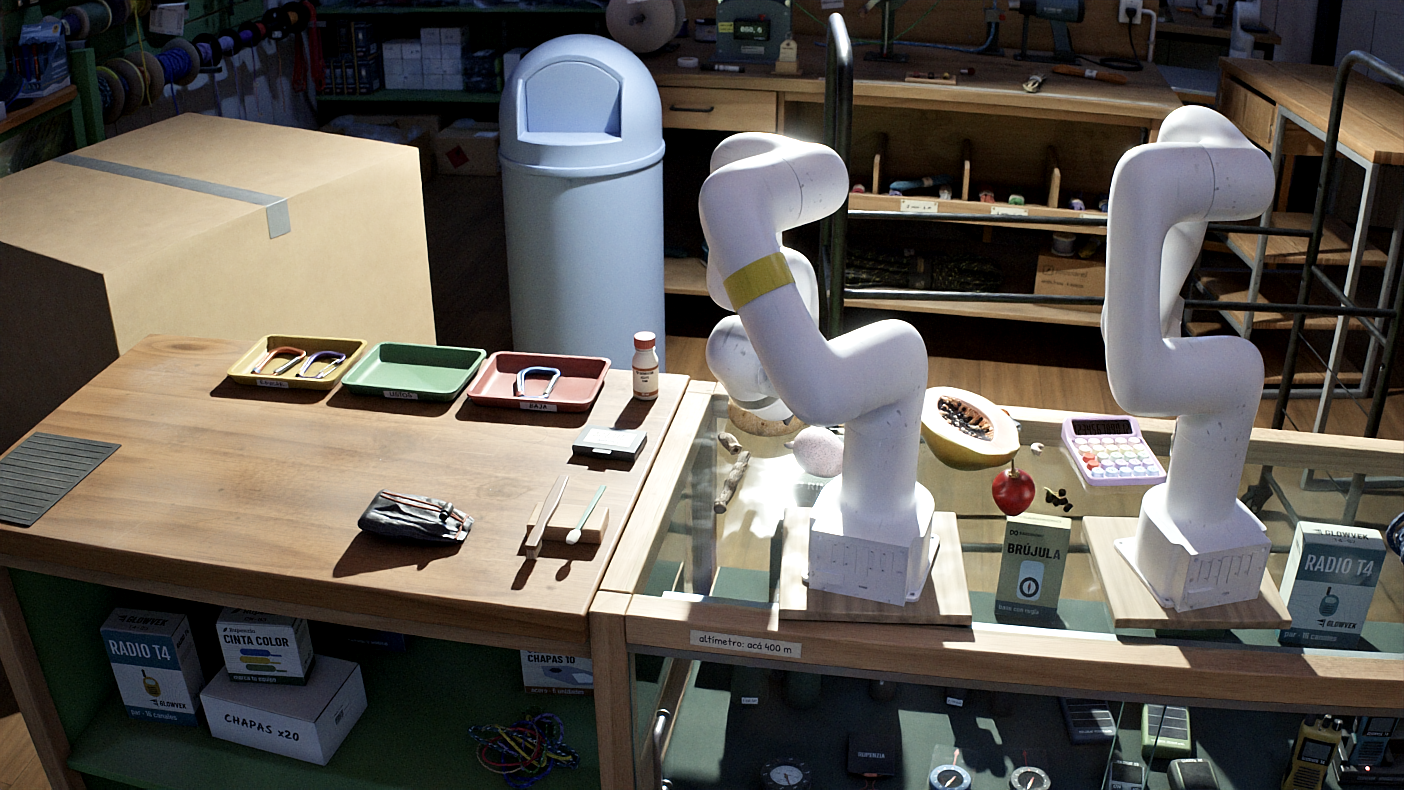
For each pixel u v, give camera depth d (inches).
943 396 64.70
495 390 69.74
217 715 68.08
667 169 228.84
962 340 163.51
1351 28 210.32
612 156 130.44
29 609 63.37
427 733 70.42
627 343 141.12
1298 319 115.43
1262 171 46.48
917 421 50.72
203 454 63.22
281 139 117.87
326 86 236.50
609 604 52.76
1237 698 49.11
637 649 52.86
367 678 74.56
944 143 157.39
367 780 66.78
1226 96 146.92
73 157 115.30
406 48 235.69
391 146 114.56
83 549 55.53
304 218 103.68
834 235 93.34
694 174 226.18
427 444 64.50
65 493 59.24
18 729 93.56
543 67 129.75
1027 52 159.66
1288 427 143.16
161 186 105.39
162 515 57.91
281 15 210.32
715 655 52.31
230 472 61.65
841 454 60.77
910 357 49.10
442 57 235.38
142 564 55.18
